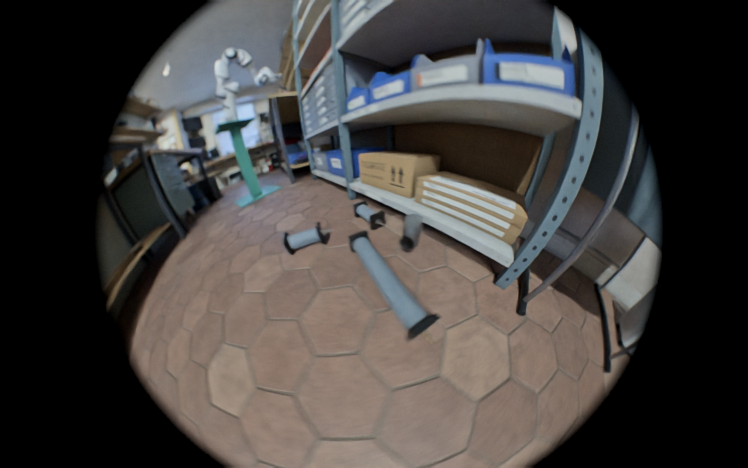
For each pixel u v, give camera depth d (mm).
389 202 502
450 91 181
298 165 1179
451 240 440
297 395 116
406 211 452
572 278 205
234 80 1005
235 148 710
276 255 404
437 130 521
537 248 174
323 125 681
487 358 151
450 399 110
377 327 236
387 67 465
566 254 260
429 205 429
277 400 97
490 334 187
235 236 503
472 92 154
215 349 126
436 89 197
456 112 283
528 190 325
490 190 343
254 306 247
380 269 293
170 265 275
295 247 405
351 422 90
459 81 167
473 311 238
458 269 339
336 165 793
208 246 434
